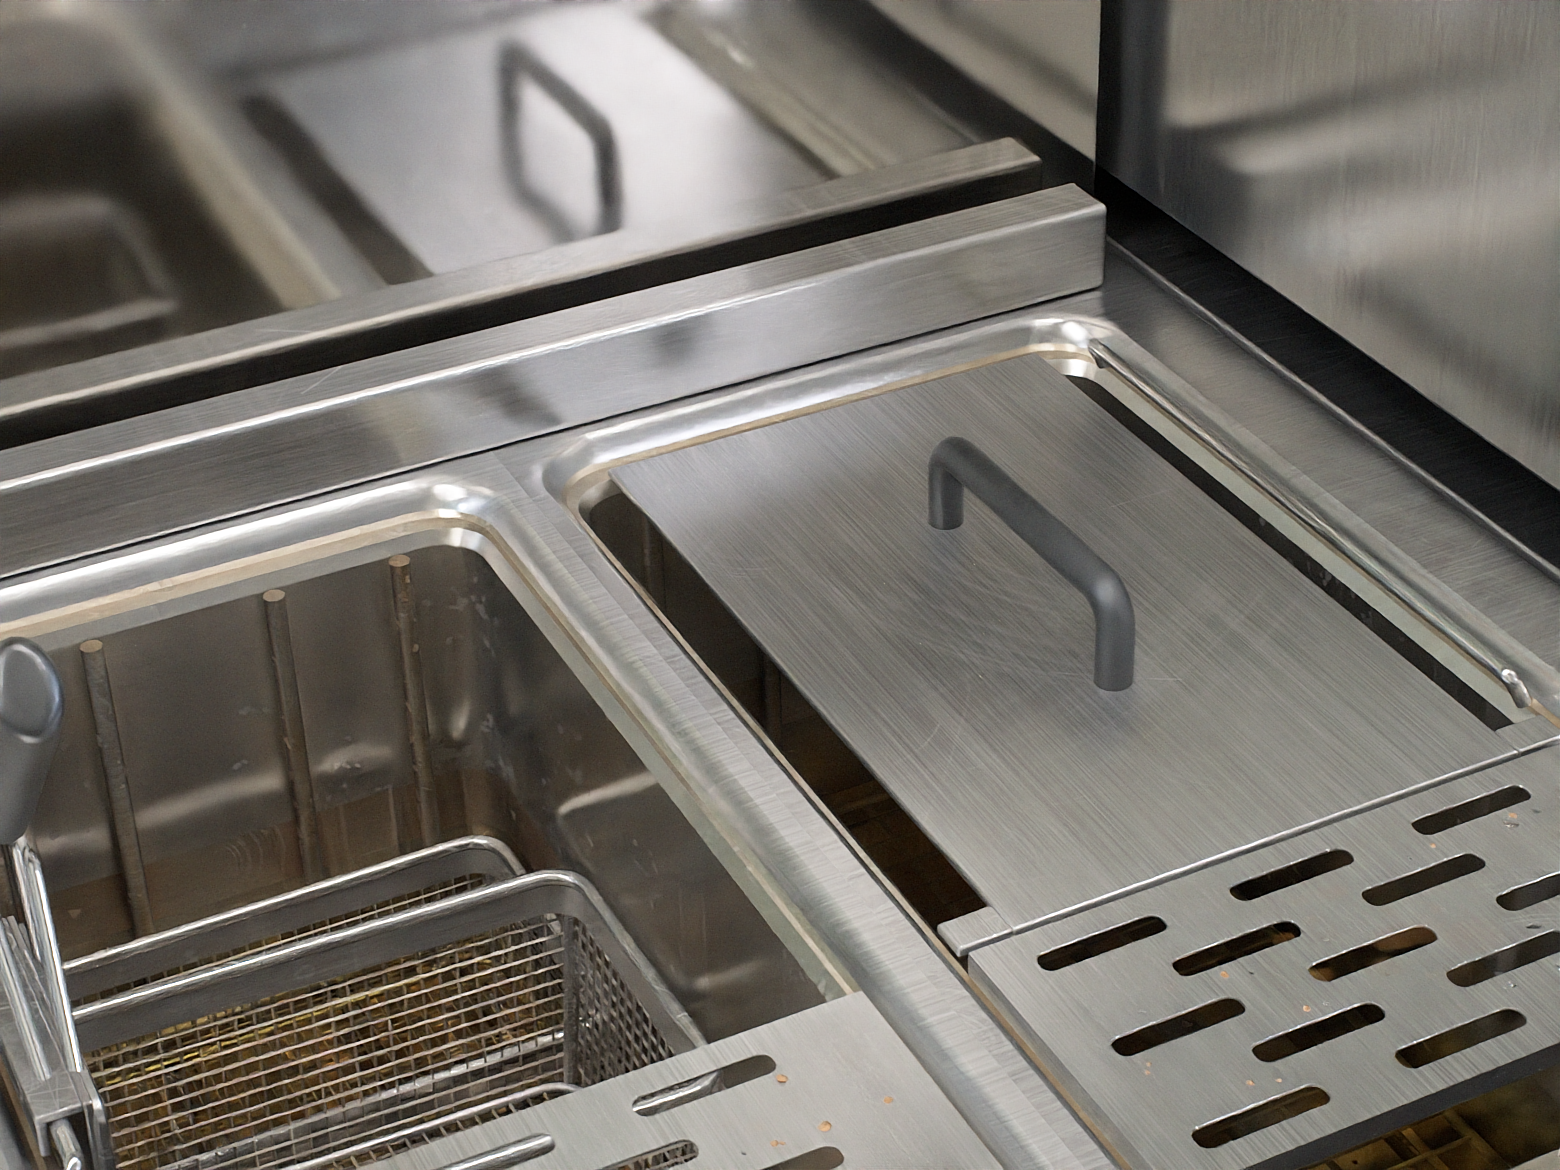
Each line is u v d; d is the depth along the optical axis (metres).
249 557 1.110
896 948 0.895
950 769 0.983
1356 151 1.119
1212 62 1.193
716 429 1.180
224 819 1.146
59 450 1.082
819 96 1.186
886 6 1.179
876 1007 0.887
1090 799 0.967
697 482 1.142
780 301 1.176
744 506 1.126
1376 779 0.972
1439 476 1.134
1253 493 1.134
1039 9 1.214
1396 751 0.984
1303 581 1.072
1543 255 1.032
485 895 0.997
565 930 1.018
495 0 1.100
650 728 1.012
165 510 1.097
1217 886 0.920
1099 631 1.007
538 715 1.108
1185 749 0.988
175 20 1.048
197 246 1.095
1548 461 1.062
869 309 1.198
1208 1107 0.837
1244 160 1.191
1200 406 1.170
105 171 1.064
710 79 1.159
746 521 1.117
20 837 0.824
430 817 1.179
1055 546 1.025
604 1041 1.072
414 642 1.133
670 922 1.027
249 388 1.117
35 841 0.849
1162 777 0.976
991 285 1.221
